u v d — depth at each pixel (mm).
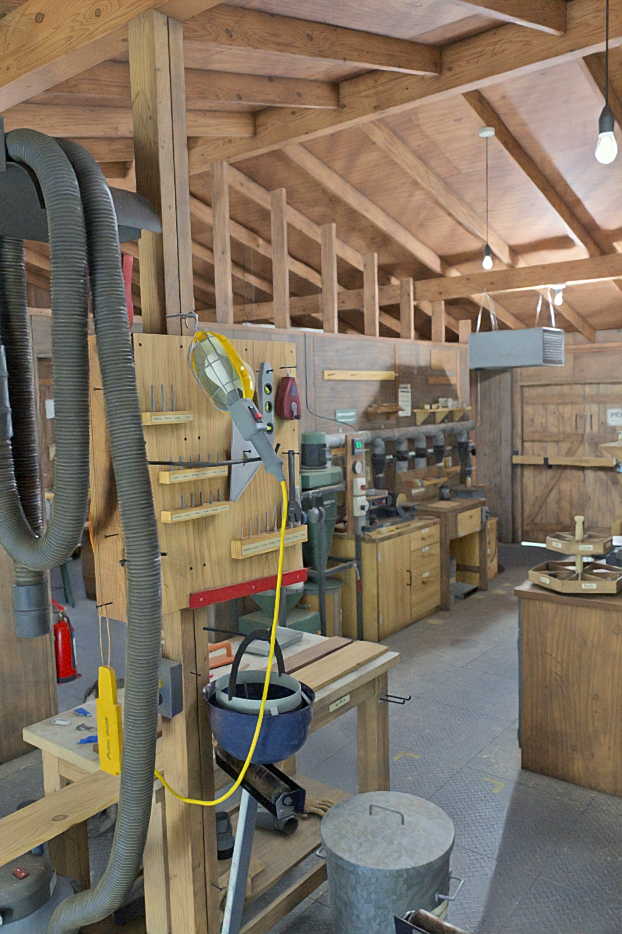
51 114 3560
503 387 8803
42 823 1706
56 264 1412
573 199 5332
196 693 1811
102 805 1789
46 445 8763
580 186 5141
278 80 3859
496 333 6230
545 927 2543
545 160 4868
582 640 3373
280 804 1635
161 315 1705
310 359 5713
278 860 2550
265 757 1660
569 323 8006
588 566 3662
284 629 3055
